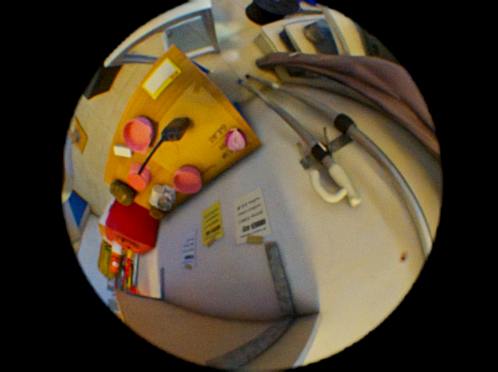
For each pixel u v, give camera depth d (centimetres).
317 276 17.4
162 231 64.0
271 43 49.1
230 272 27.6
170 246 50.1
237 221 35.8
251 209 35.3
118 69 33.3
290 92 36.1
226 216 39.5
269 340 6.7
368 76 10.9
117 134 27.6
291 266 21.4
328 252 18.9
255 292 21.4
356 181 22.2
